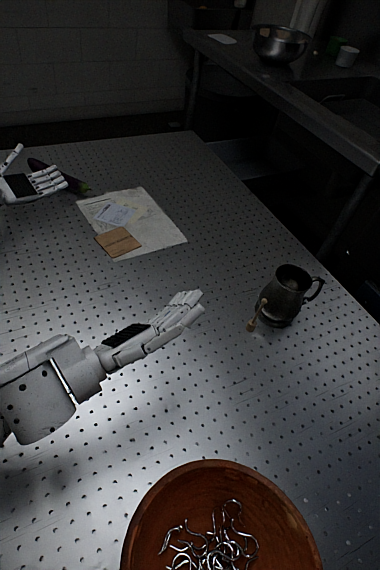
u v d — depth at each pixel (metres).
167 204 1.079
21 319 0.756
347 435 0.678
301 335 0.819
